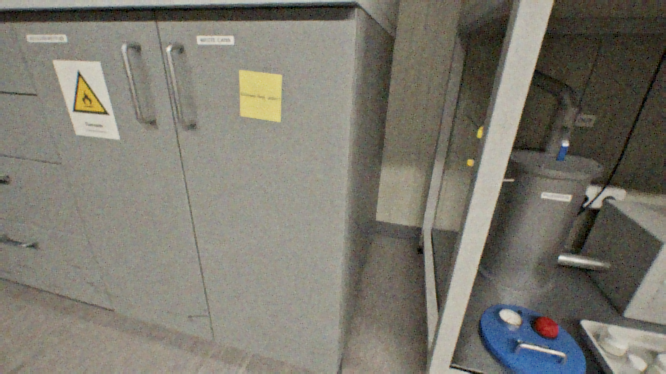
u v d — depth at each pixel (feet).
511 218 2.981
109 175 2.187
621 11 2.560
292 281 2.096
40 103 2.109
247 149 1.781
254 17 1.477
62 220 2.556
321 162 1.681
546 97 3.571
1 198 2.678
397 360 2.871
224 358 2.848
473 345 2.538
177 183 2.036
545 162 2.706
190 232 2.185
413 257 4.369
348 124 1.555
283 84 1.568
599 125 3.535
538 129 3.722
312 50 1.462
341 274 1.956
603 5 2.318
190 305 2.525
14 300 3.444
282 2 1.333
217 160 1.871
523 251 2.981
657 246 2.578
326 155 1.657
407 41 3.742
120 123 1.970
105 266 2.644
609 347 2.435
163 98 1.804
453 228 4.337
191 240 2.215
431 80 3.837
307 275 2.036
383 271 4.066
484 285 3.220
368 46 1.774
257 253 2.084
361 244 2.955
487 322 2.692
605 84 3.372
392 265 4.188
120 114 1.941
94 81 1.893
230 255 2.164
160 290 2.559
